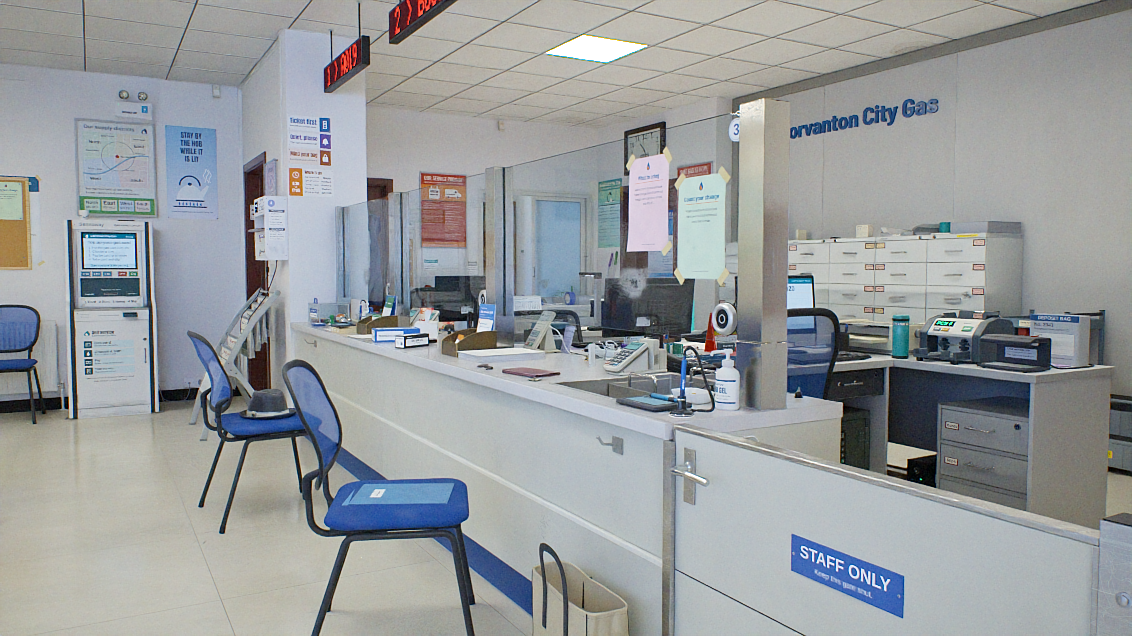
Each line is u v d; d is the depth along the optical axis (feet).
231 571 10.325
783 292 7.067
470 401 9.987
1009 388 11.827
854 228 21.859
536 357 10.984
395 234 15.326
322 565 10.533
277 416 12.480
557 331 11.779
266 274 21.159
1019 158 17.937
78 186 22.191
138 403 21.417
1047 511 10.143
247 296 23.934
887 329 12.111
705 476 6.095
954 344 11.332
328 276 18.945
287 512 12.821
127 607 9.229
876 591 4.769
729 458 5.858
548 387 8.397
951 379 12.623
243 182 23.893
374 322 15.008
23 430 19.320
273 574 10.223
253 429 12.044
